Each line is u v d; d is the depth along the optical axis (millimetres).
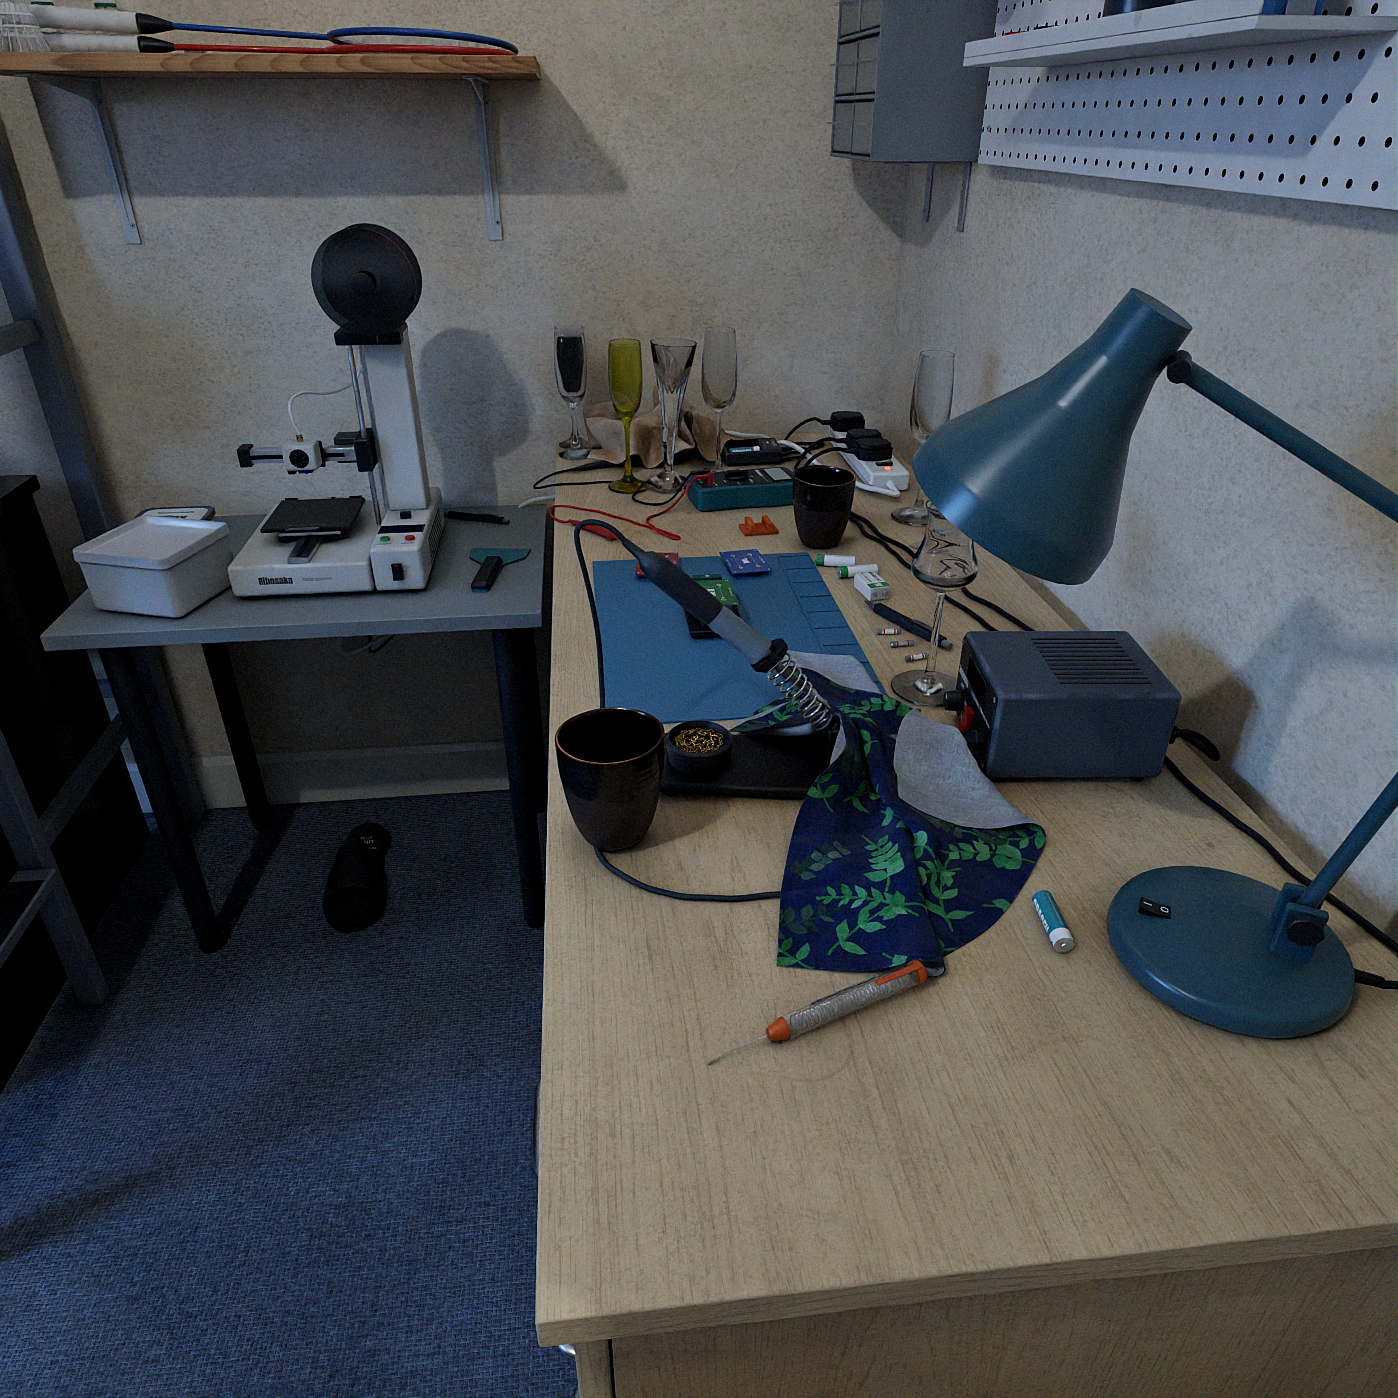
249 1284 1236
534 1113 724
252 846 1978
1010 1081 589
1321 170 712
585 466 1597
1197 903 687
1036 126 1138
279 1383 1140
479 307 1669
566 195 1600
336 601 1456
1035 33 922
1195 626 928
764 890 734
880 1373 553
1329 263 738
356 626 1404
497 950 1732
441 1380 1143
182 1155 1390
